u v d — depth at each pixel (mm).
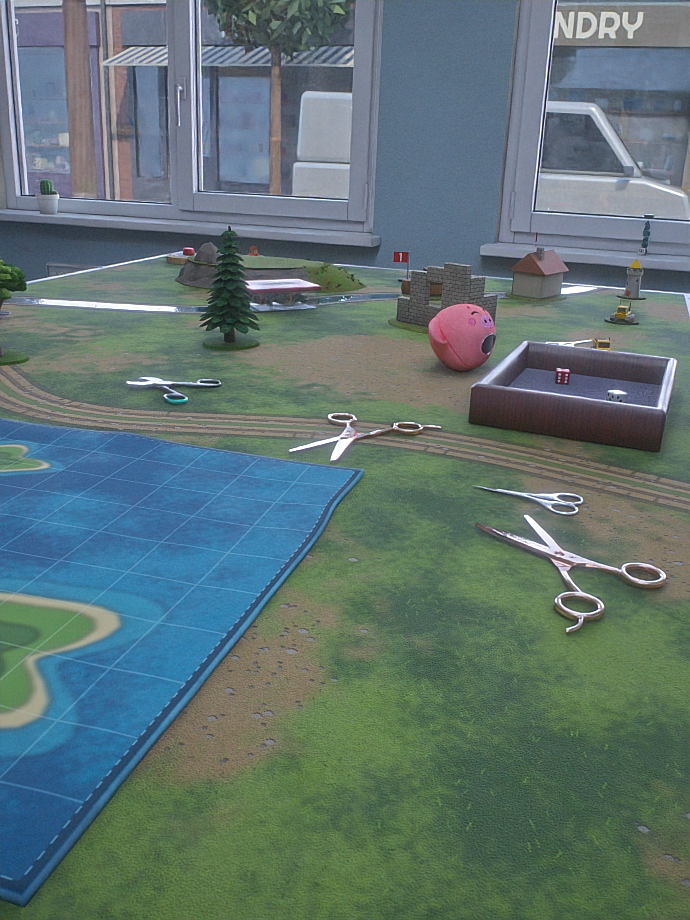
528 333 1331
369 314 1432
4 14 3024
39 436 777
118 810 351
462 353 1056
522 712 424
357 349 1178
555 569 573
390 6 2533
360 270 1947
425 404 935
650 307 1616
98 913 303
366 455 772
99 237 3101
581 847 341
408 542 604
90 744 383
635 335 1350
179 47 2815
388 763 385
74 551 566
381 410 907
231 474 708
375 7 2590
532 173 2583
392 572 560
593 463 775
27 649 455
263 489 680
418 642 481
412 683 444
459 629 496
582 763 389
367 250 2792
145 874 321
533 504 678
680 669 465
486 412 863
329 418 857
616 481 734
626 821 356
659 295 1766
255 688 435
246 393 949
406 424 854
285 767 380
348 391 973
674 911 313
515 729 411
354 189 2776
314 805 358
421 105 2594
